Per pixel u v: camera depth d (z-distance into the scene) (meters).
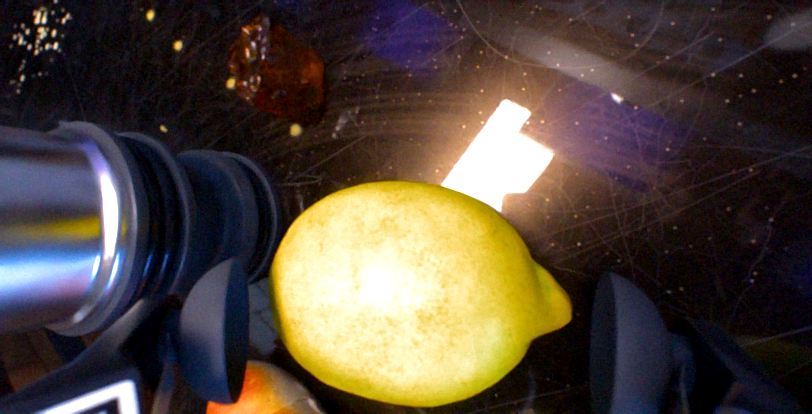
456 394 0.071
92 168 0.099
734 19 0.101
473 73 0.131
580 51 0.117
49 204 0.086
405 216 0.075
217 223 0.140
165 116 0.204
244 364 0.090
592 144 0.114
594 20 0.115
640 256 0.108
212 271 0.076
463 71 0.133
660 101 0.107
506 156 0.125
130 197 0.101
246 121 0.177
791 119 0.095
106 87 0.230
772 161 0.096
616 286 0.069
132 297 0.109
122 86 0.222
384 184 0.090
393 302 0.065
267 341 0.166
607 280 0.084
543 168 0.120
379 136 0.146
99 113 0.232
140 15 0.218
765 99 0.097
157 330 0.070
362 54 0.151
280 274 0.082
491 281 0.068
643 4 0.110
